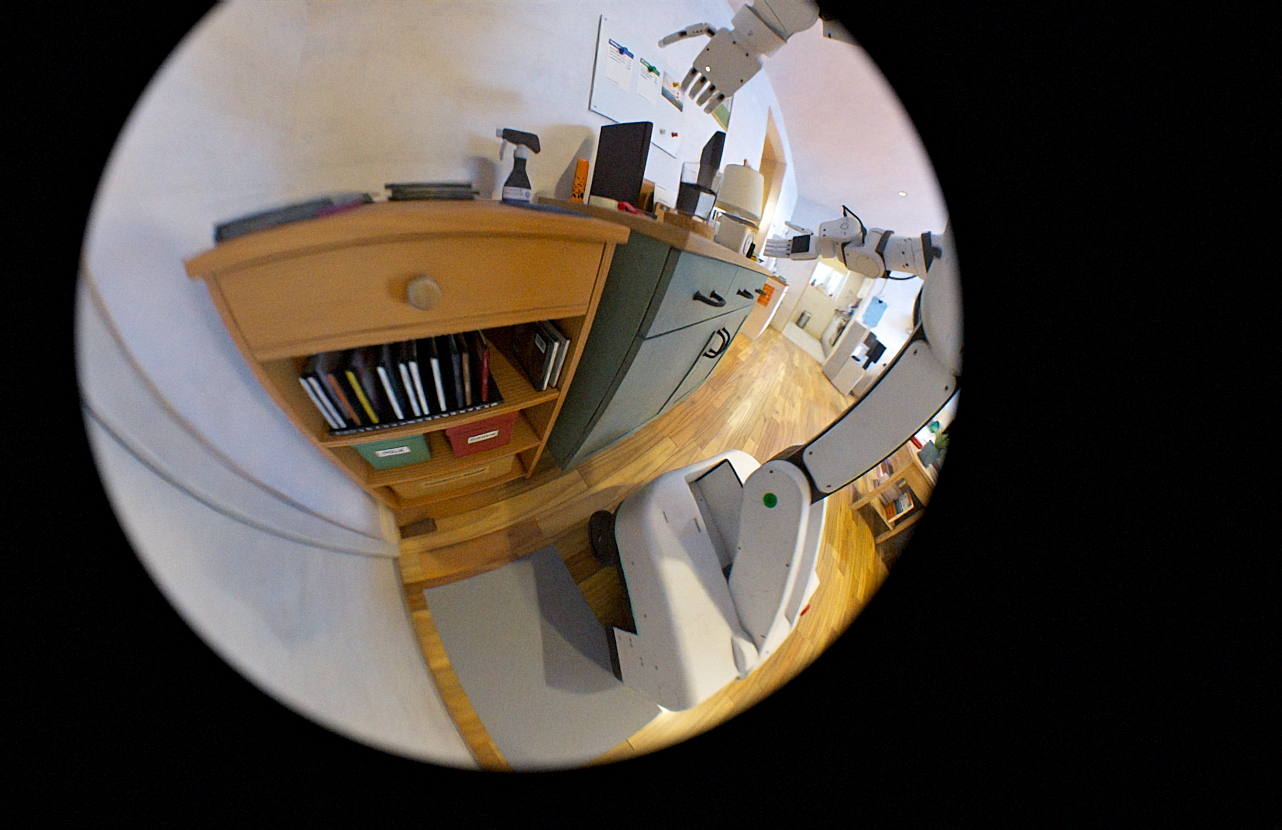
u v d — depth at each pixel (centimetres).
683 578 20.2
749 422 92.8
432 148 37.2
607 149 44.6
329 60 15.9
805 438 73.9
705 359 72.0
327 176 30.7
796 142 73.8
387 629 17.0
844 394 103.0
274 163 19.1
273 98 12.2
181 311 7.1
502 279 23.6
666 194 53.2
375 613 18.0
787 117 57.3
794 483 14.7
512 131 35.1
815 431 76.3
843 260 19.3
